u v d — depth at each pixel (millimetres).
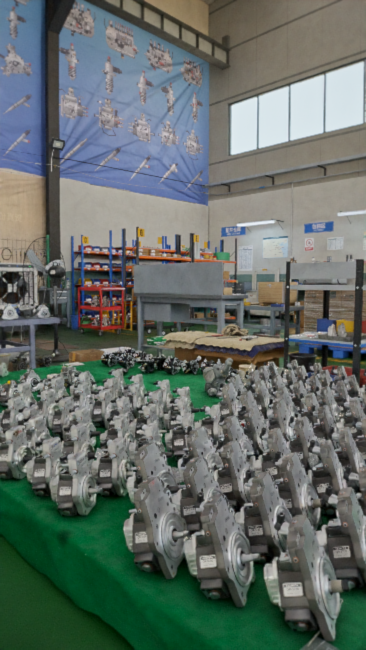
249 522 1225
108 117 10920
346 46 10411
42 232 9998
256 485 1191
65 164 10252
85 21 10335
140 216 11885
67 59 10087
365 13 10042
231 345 3790
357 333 3135
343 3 10382
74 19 10138
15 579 1365
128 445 1904
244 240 12847
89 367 4098
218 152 13321
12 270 7780
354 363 3162
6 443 1678
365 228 10392
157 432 1811
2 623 1179
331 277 3251
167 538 1154
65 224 10359
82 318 8588
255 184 12469
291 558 933
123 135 11303
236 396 2248
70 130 10258
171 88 12297
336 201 10848
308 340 3411
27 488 1654
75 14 10150
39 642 1117
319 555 1000
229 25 12751
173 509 1235
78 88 10298
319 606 907
